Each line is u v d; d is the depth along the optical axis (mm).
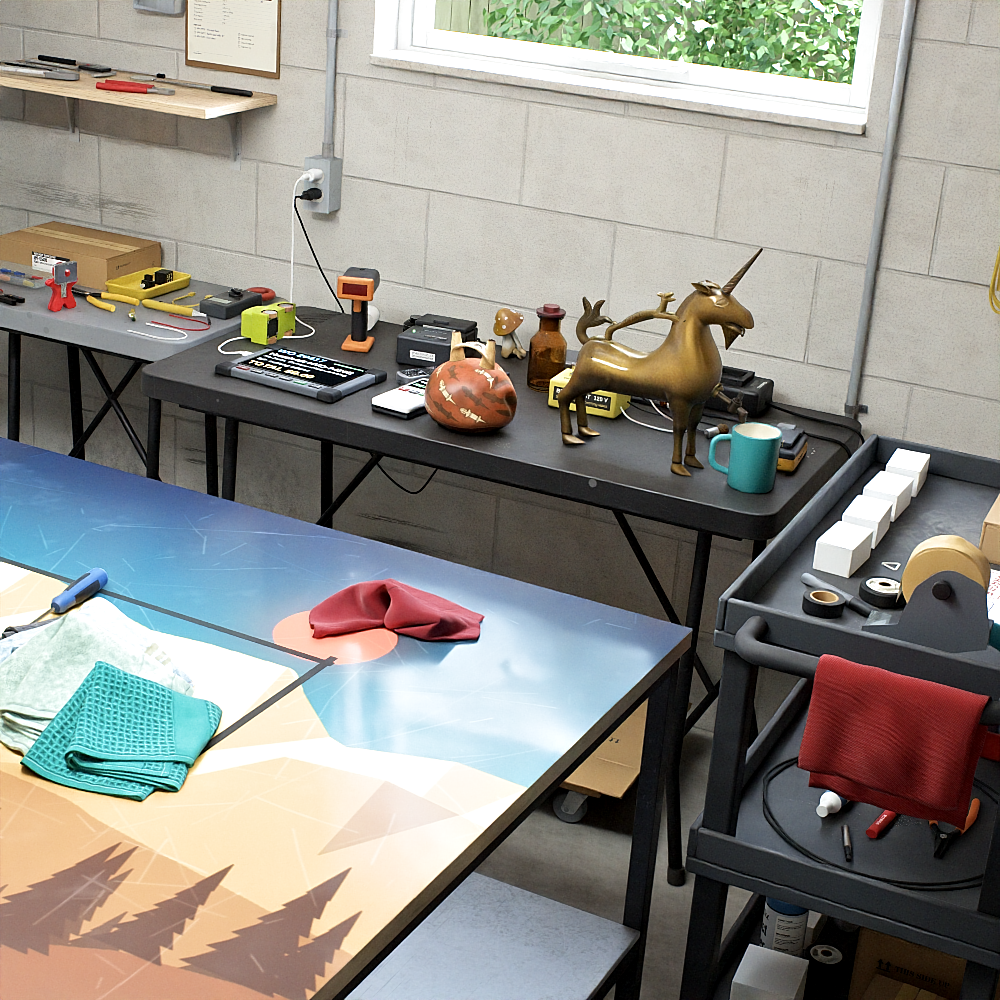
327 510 3520
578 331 3008
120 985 1671
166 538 2646
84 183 3950
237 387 3213
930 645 2195
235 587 2504
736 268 3351
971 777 2107
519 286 3561
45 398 4190
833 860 2397
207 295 3744
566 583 3724
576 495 2938
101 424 4140
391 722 2175
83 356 4102
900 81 3096
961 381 3231
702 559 2990
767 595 2368
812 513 2567
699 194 3338
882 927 2284
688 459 2991
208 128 3765
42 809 1941
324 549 2649
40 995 1649
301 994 1677
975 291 3171
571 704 2251
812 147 3219
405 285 3674
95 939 1733
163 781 1994
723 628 2254
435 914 2632
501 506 3736
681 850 3142
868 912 2289
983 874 2383
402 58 3502
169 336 3472
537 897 2691
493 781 2062
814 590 2346
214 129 3759
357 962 1749
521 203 3503
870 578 2392
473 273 3597
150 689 2107
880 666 2174
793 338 3345
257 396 3174
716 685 3290
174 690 2162
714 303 2840
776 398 3396
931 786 2091
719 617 2249
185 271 3904
